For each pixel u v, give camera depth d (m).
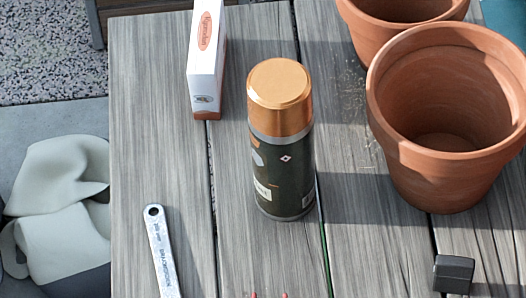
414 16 1.361
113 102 1.335
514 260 1.193
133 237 1.231
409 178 1.170
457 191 1.167
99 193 2.266
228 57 1.365
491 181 1.187
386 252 1.206
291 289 1.187
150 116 1.321
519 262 1.192
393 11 1.362
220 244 1.221
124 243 1.227
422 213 1.231
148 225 1.229
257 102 1.079
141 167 1.282
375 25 1.215
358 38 1.276
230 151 1.288
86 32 2.535
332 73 1.344
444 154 1.089
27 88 2.454
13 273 2.197
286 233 1.225
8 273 2.203
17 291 2.180
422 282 1.184
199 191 1.260
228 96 1.332
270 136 1.111
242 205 1.247
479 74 1.207
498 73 1.187
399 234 1.217
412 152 1.100
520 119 1.151
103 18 2.443
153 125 1.314
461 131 1.268
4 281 2.193
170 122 1.315
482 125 1.241
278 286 1.189
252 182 1.263
